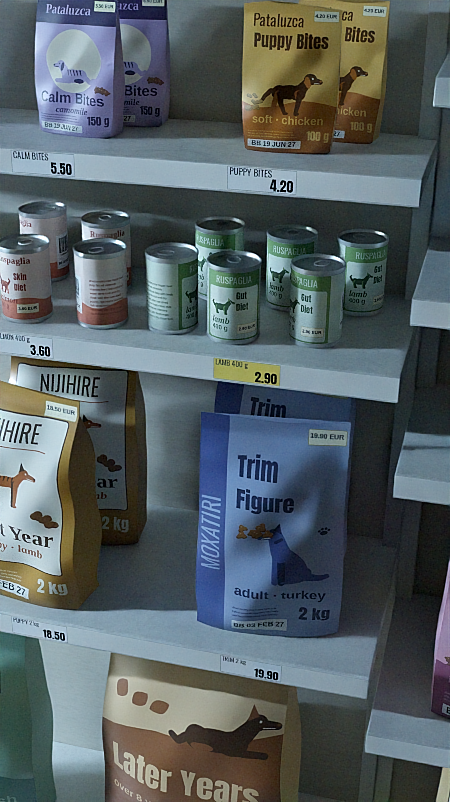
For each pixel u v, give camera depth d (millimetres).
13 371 1739
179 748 1825
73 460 1555
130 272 1646
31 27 1619
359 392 1401
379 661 1929
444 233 1569
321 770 2107
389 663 1706
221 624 1609
